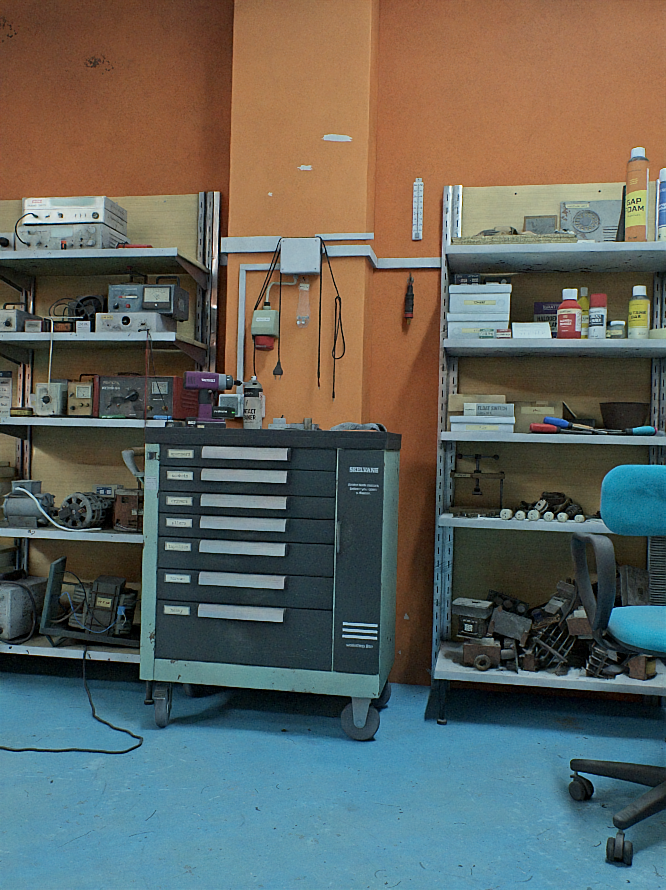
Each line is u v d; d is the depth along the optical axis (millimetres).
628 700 3096
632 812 1906
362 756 2481
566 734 2718
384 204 3269
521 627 2795
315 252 3021
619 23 3110
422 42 3244
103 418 3043
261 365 3131
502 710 2951
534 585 3131
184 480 2661
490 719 2850
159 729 2669
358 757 2473
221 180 3391
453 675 2739
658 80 3084
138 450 2812
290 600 2597
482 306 2838
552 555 3120
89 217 3135
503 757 2502
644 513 2288
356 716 2598
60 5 3524
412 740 2627
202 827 2000
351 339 3068
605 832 2026
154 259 3102
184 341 3085
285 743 2573
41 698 2956
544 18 3159
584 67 3132
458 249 2800
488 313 2829
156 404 3073
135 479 3420
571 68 3141
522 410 2927
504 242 2790
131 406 3091
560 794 2243
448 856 1888
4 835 1935
